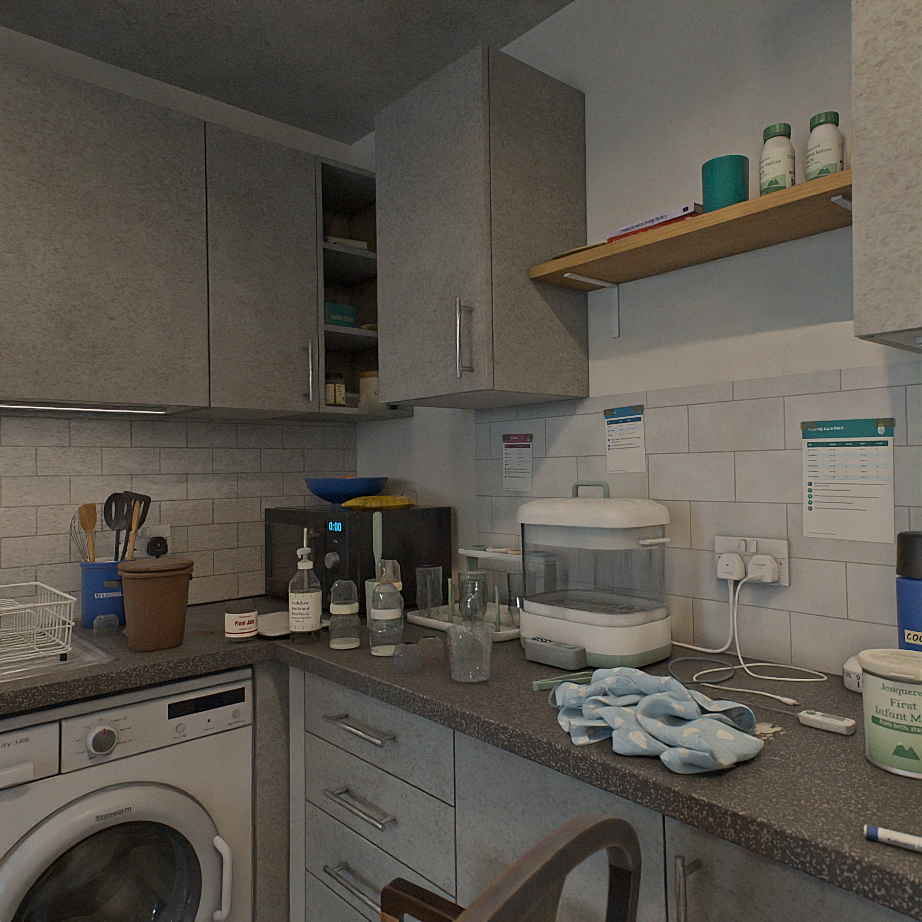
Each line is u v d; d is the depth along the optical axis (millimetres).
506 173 1578
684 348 1554
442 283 1638
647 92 1627
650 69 1622
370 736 1335
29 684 1345
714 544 1490
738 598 1452
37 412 1887
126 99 1739
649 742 942
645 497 1614
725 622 1473
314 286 2048
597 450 1714
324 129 2415
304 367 2020
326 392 2142
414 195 1716
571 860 640
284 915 1678
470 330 1567
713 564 1492
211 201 1863
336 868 1445
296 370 2004
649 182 1621
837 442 1312
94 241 1683
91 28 1880
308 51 1977
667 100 1589
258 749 1645
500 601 1959
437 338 1652
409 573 1978
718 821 822
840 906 764
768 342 1417
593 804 1001
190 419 2138
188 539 2125
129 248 1732
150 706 1501
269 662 1666
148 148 1768
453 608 1863
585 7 1760
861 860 713
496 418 1971
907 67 946
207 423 2170
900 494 1239
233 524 2214
